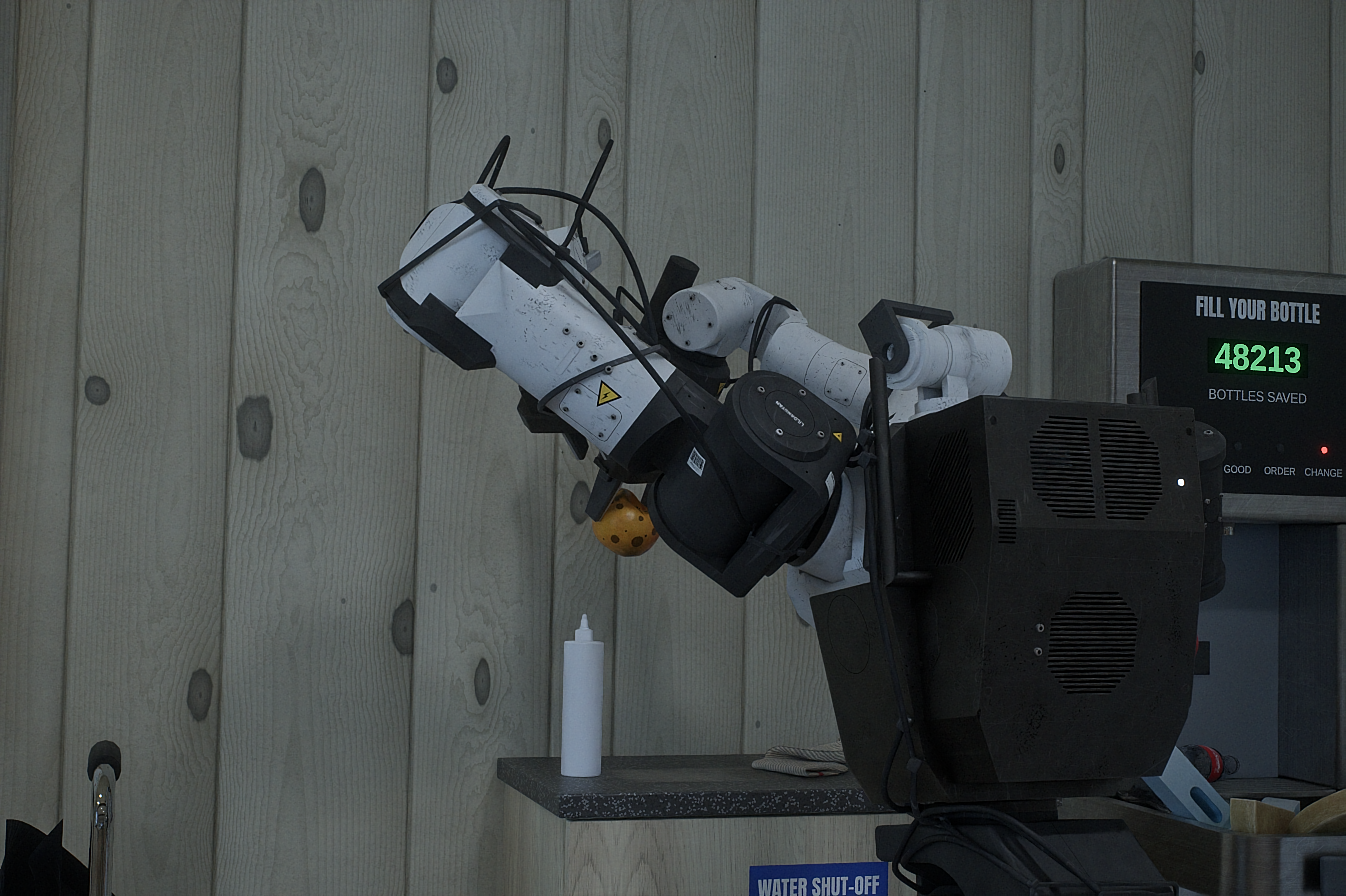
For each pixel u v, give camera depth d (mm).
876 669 1453
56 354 2050
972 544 1361
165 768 2064
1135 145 2471
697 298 1859
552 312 1424
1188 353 2303
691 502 1442
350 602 2134
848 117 2348
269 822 2095
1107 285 2285
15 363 2036
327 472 2132
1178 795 2080
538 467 2207
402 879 2137
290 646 2111
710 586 2264
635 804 1888
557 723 2199
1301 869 1952
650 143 2267
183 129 2102
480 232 1452
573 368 1421
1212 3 2517
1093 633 1380
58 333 2051
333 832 2116
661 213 2267
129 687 2057
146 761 2058
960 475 1383
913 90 2376
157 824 2059
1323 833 1977
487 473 2188
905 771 1444
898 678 1402
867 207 2350
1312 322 2360
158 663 2067
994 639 1345
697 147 2285
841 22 2351
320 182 2145
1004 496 1347
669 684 2243
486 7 2214
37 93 2056
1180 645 1414
